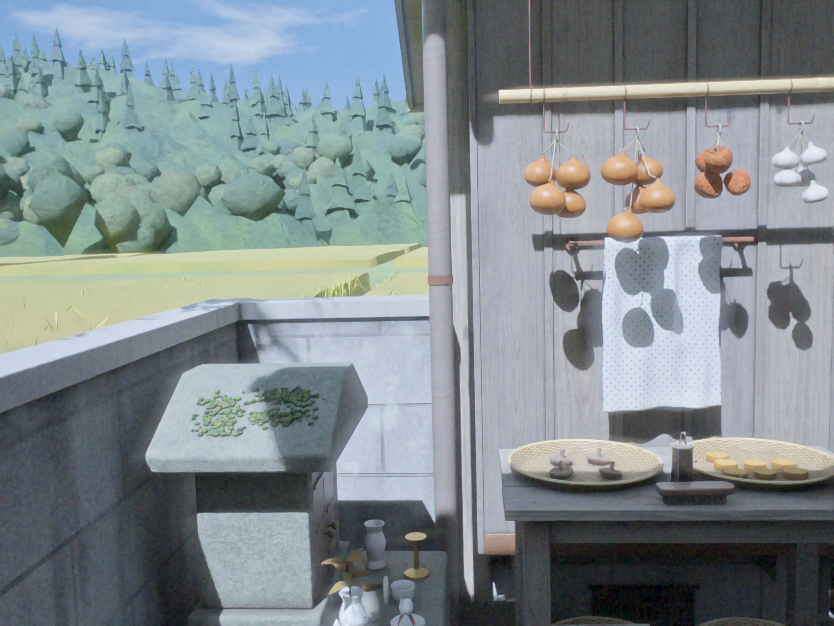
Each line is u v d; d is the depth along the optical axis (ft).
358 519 7.365
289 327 7.209
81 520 4.309
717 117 6.641
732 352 6.844
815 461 6.178
